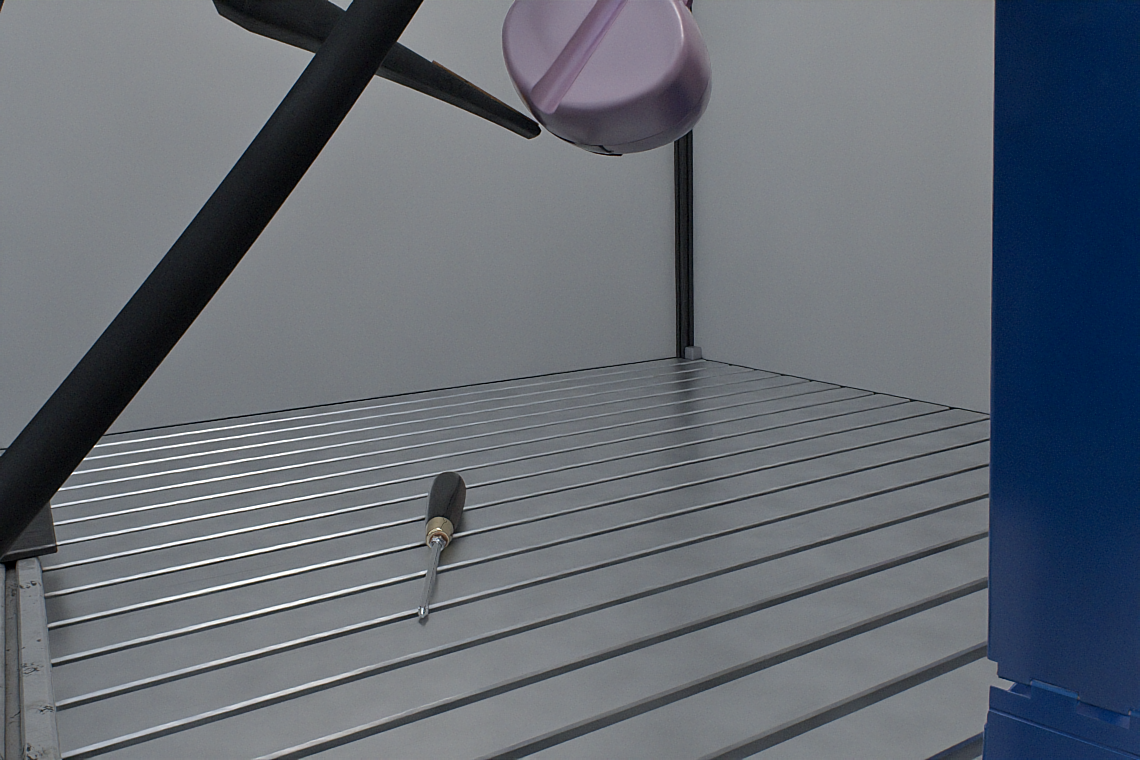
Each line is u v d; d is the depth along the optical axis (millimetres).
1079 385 280
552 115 347
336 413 1112
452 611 550
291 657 499
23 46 939
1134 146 254
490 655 494
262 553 662
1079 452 286
